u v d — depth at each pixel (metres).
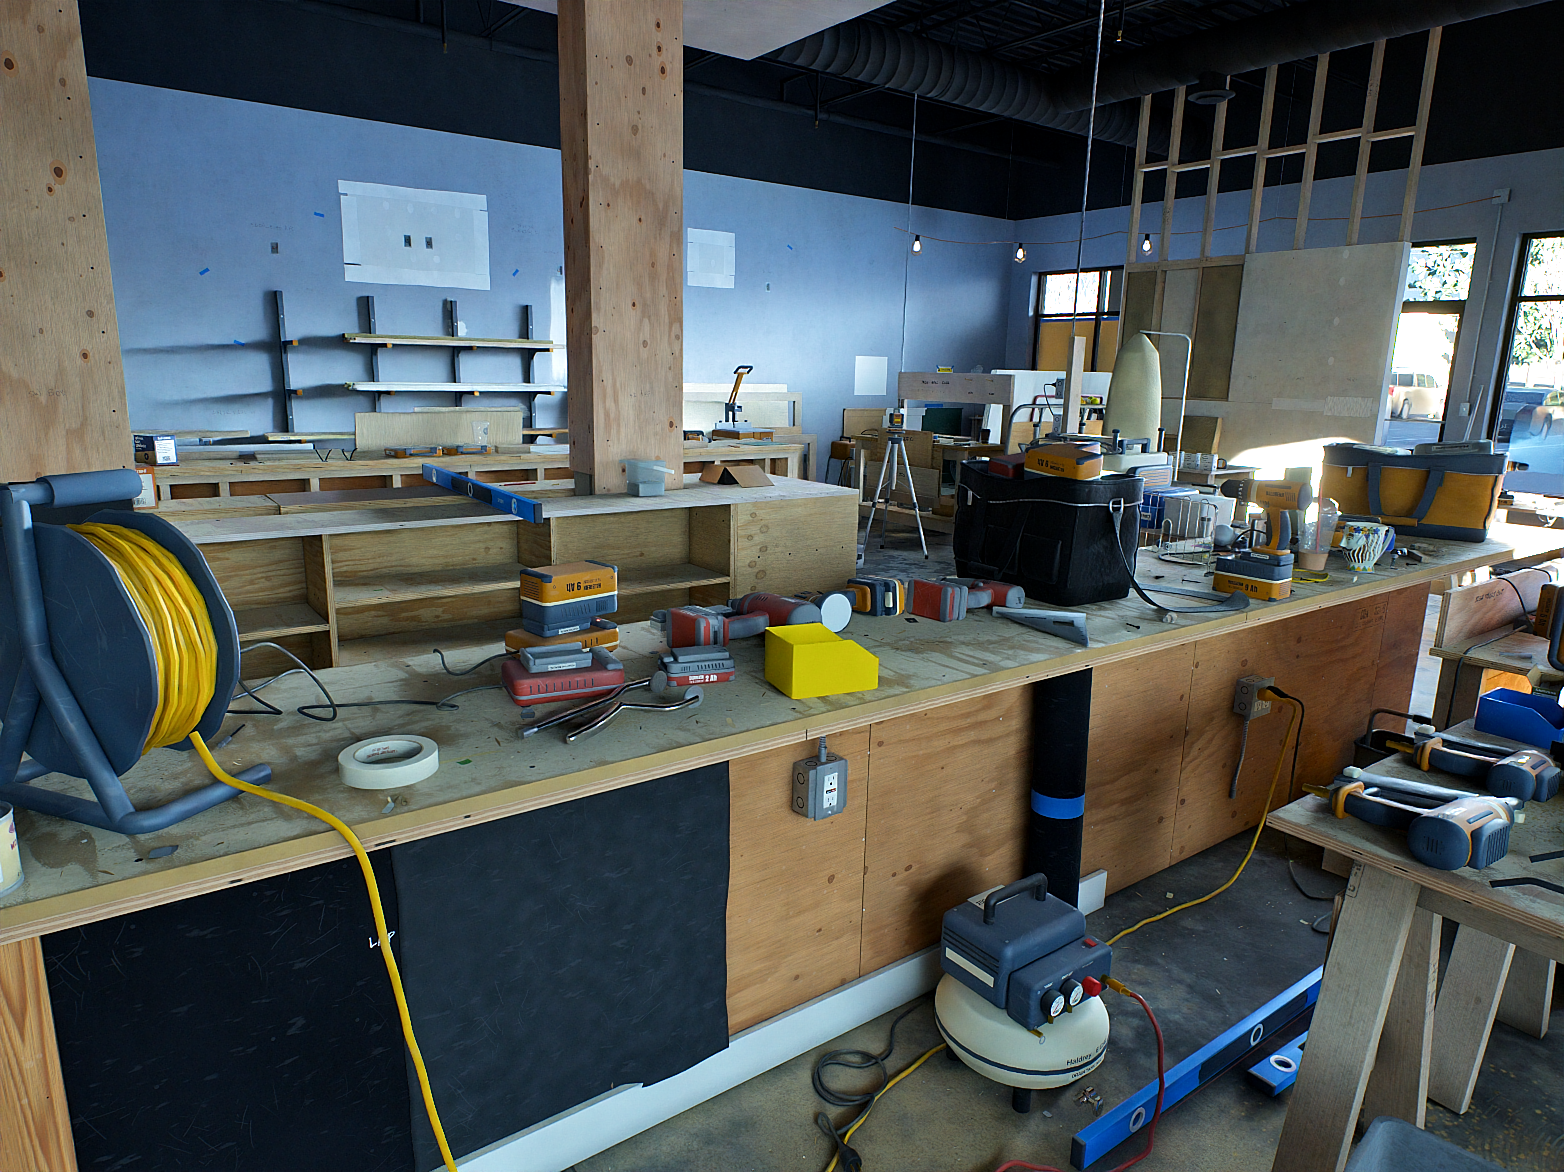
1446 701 2.419
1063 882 2.358
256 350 7.885
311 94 7.773
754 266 10.470
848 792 2.065
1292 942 2.566
